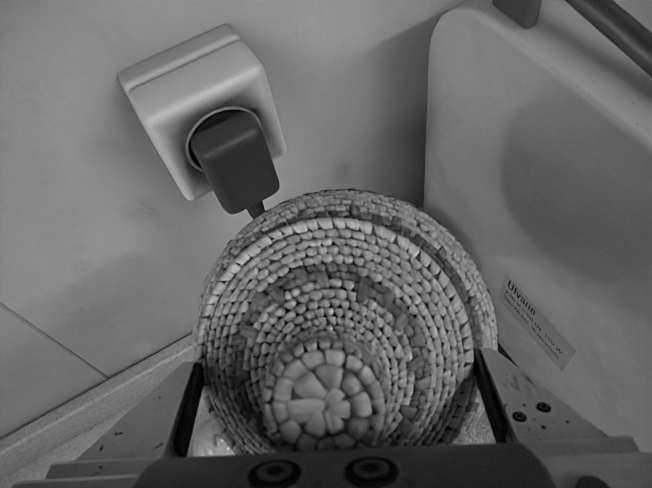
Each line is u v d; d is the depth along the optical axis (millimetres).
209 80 265
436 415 155
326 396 113
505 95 288
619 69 243
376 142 429
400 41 364
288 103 353
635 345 296
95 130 298
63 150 297
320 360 112
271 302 151
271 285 154
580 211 280
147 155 327
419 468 84
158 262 402
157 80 270
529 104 274
